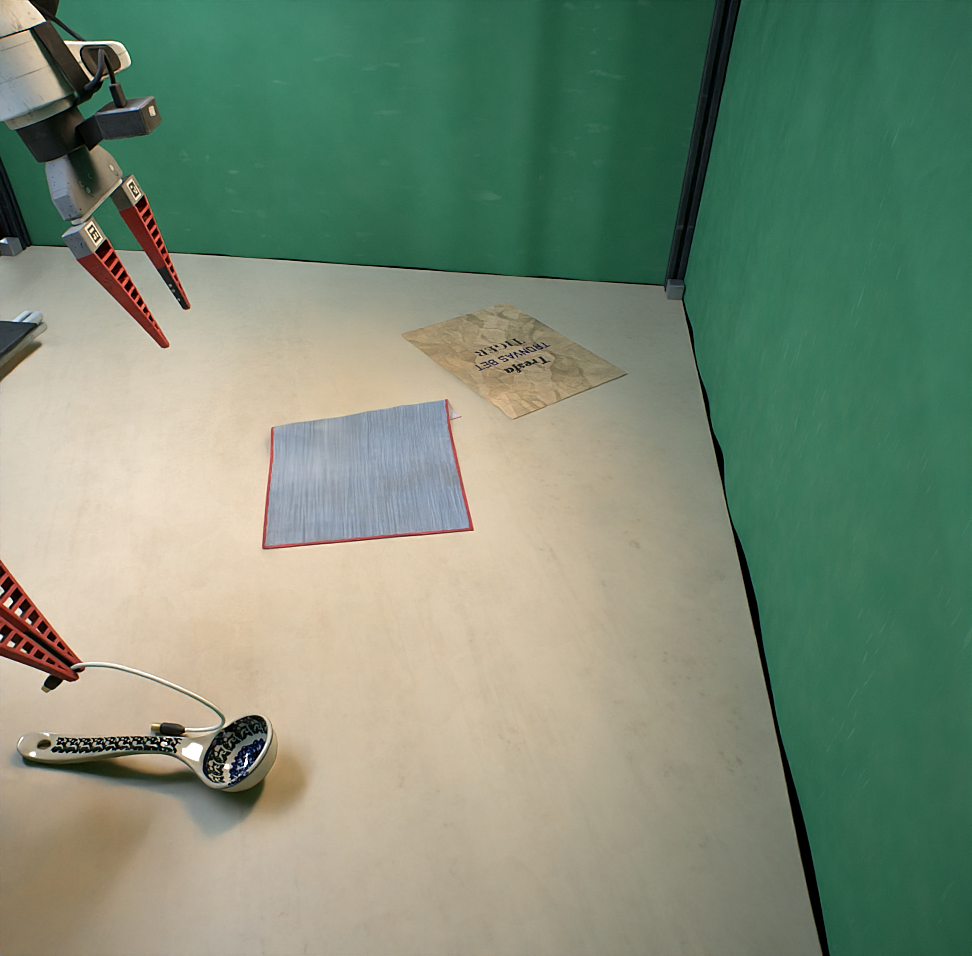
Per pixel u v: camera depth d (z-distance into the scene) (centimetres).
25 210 144.9
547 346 120.5
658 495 91.9
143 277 137.7
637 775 63.0
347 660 71.5
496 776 62.6
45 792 60.3
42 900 54.0
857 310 59.0
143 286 134.7
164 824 58.6
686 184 125.4
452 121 126.5
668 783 62.4
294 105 127.9
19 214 144.5
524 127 125.7
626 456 98.0
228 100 128.1
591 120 124.1
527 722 66.7
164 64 125.8
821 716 58.2
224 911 53.7
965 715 39.6
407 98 125.5
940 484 43.9
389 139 129.8
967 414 41.6
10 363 113.0
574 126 125.2
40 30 60.8
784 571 70.4
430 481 92.8
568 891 55.5
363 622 75.2
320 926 53.1
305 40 121.3
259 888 55.0
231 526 85.8
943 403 44.2
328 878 55.8
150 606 76.2
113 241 146.9
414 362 115.9
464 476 94.0
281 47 122.4
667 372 115.1
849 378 59.6
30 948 51.8
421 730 65.8
